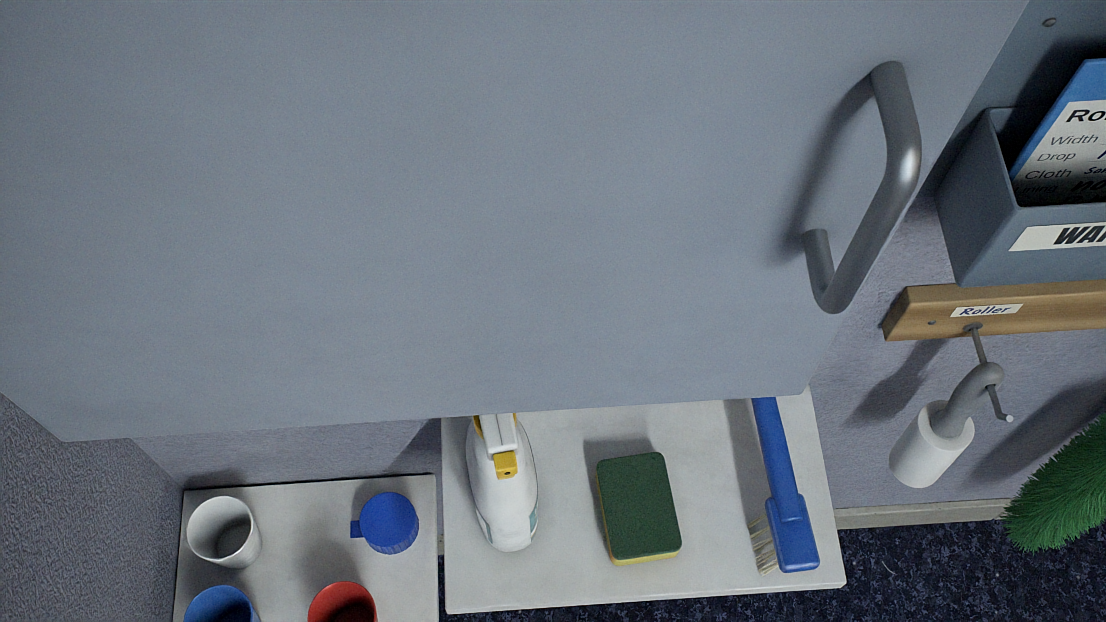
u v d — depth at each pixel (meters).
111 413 0.539
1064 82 0.649
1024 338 1.012
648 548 0.971
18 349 0.467
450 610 0.980
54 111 0.323
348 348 0.489
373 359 0.502
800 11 0.306
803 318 0.493
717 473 1.035
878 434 1.240
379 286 0.437
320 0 0.289
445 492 1.026
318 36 0.301
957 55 0.328
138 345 0.471
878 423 1.205
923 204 0.776
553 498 1.024
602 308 0.469
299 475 1.231
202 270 0.415
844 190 0.395
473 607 0.980
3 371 0.486
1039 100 0.664
